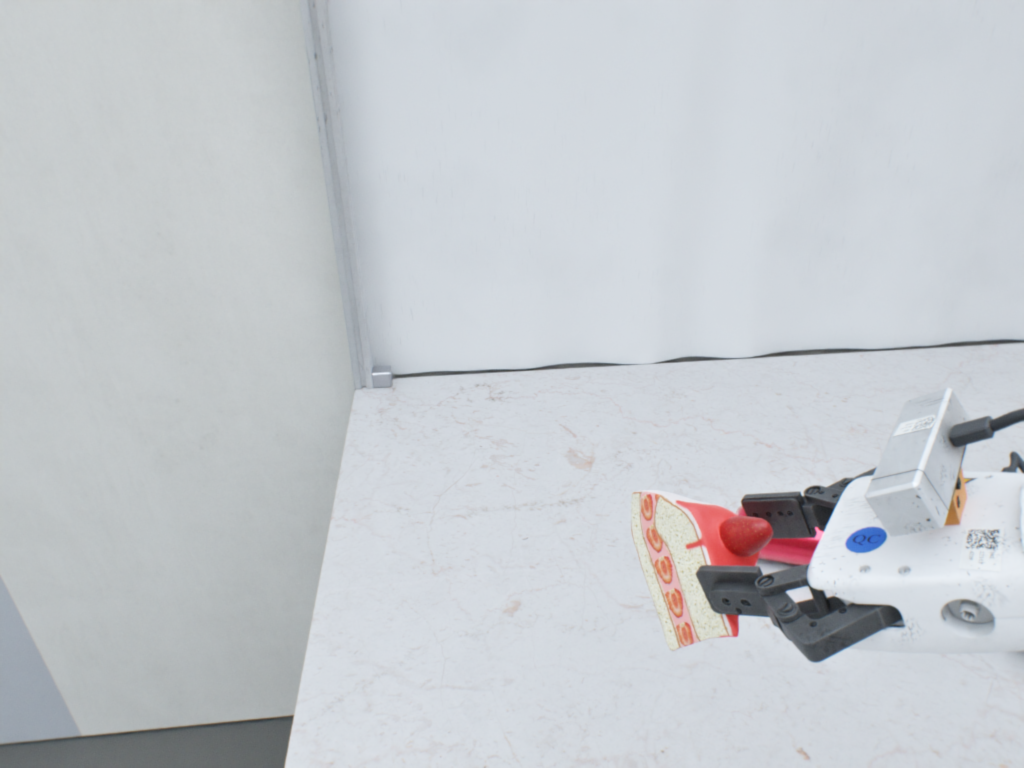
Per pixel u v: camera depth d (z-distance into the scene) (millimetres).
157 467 1315
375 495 963
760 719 676
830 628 355
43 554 1387
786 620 373
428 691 706
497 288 1178
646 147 1079
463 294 1178
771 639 754
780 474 991
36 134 1018
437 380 1221
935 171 1144
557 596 808
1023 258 1244
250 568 1457
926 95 1087
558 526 907
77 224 1085
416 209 1103
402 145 1052
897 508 328
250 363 1230
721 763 640
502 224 1124
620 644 751
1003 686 703
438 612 790
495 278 1169
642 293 1194
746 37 1025
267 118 1039
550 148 1073
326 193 1100
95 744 1652
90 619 1482
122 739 1662
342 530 905
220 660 1579
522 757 647
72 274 1122
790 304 1247
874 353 1285
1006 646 329
